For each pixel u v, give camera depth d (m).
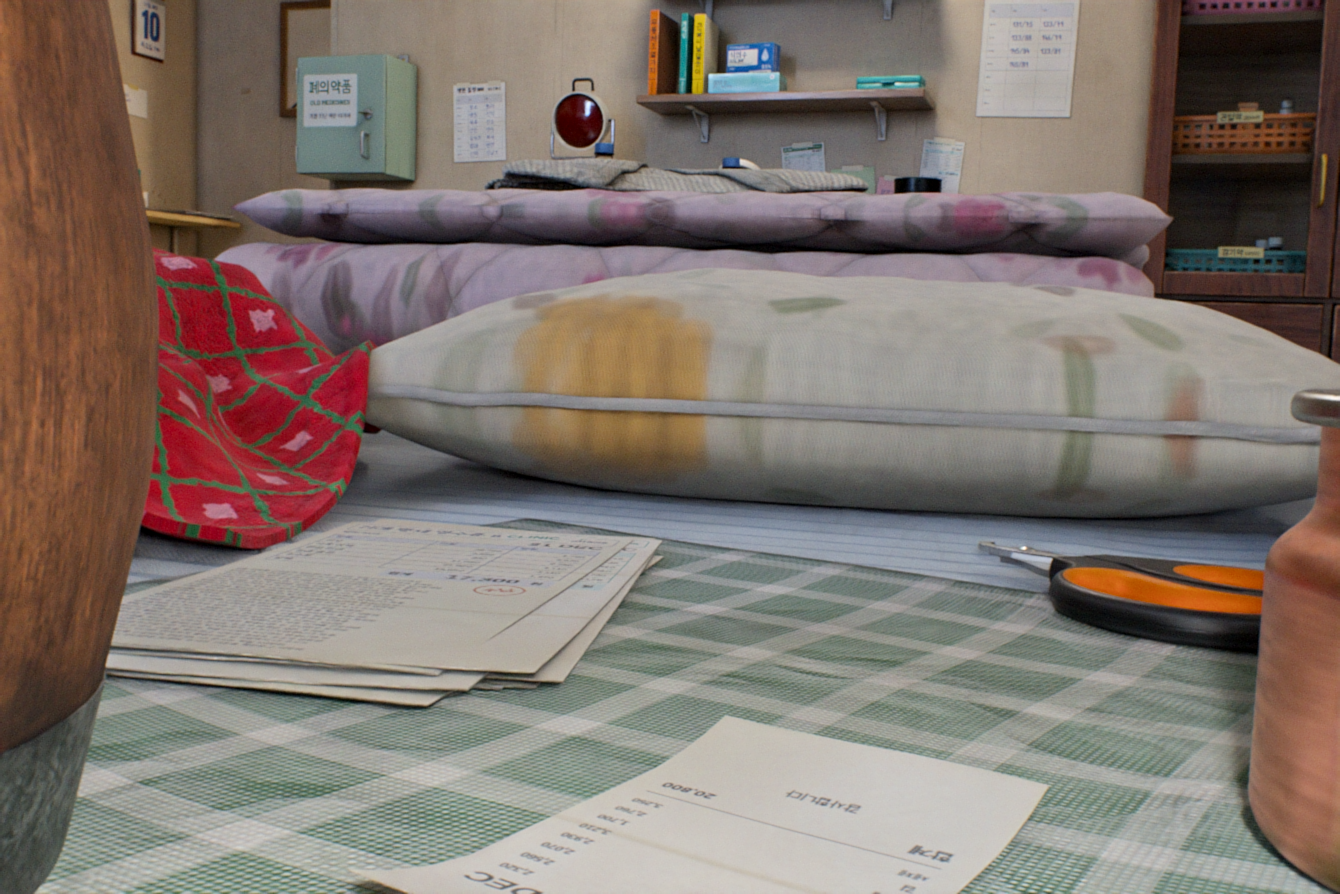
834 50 3.198
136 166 0.169
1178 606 0.321
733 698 0.264
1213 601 0.340
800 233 0.880
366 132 3.406
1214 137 2.709
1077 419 0.502
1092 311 0.538
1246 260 2.874
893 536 0.501
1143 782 0.222
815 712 0.257
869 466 0.526
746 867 0.181
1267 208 2.908
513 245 0.916
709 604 0.353
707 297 0.552
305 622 0.298
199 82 5.148
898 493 0.537
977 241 0.853
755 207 0.869
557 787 0.211
